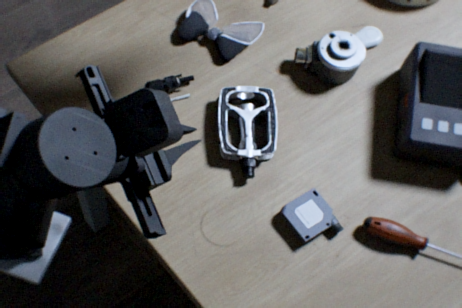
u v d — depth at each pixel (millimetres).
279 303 813
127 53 923
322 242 845
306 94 920
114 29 935
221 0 965
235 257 830
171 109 555
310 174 878
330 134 901
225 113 874
